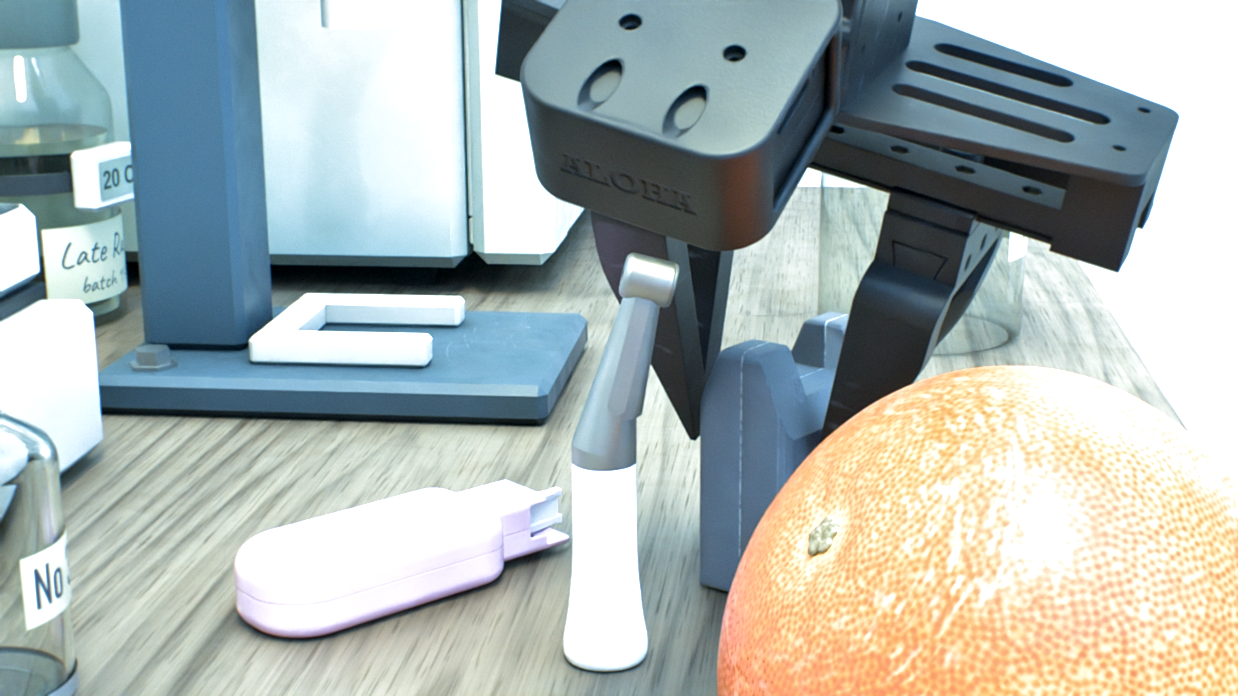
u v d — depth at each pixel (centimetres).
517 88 76.9
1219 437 111.1
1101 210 37.3
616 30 31.5
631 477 41.3
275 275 84.1
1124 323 109.9
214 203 63.6
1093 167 36.2
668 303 40.3
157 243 64.2
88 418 56.1
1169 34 105.4
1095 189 37.2
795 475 31.5
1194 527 27.3
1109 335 72.5
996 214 38.4
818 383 46.3
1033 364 68.2
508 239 78.6
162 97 62.8
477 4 76.3
